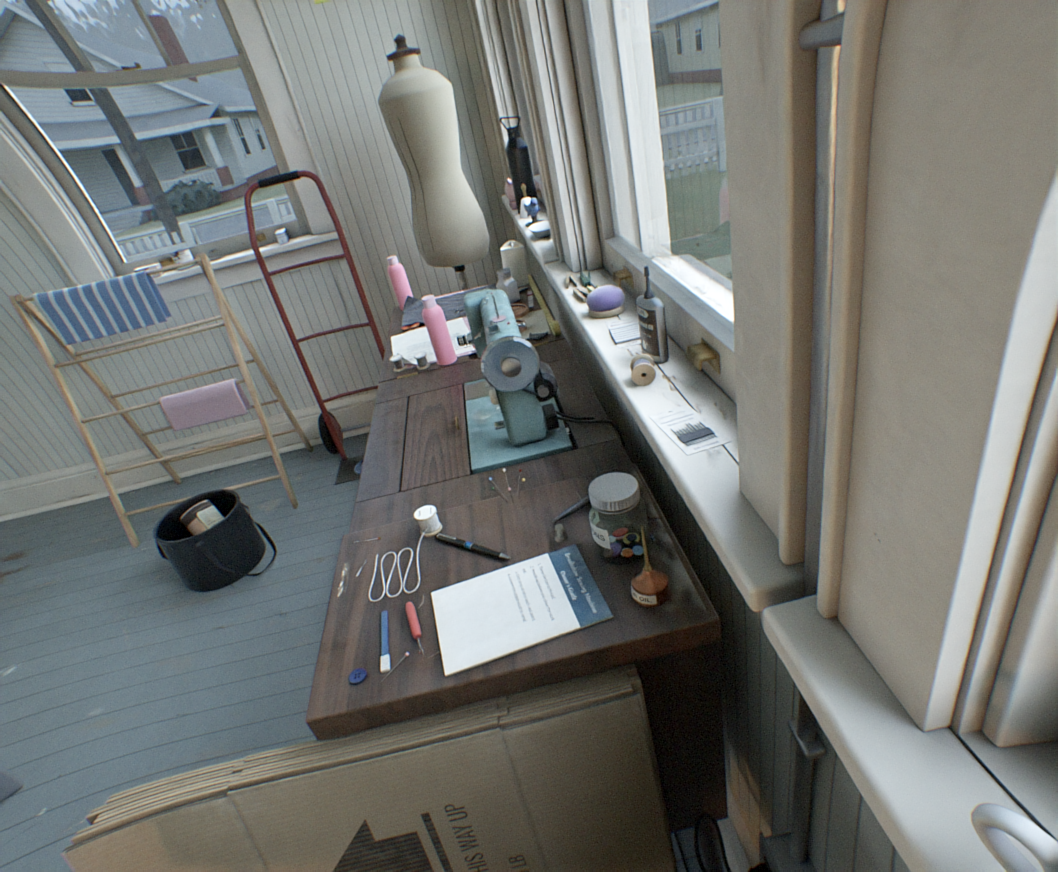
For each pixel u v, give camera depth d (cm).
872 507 37.6
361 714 68.3
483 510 94.9
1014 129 22.2
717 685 76.7
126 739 167.2
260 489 272.1
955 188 24.9
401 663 72.3
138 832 67.6
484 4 202.1
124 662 193.4
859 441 37.3
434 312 146.4
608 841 75.5
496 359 99.6
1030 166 21.9
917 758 36.7
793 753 70.8
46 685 192.1
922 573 33.9
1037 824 34.0
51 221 237.1
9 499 291.0
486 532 90.1
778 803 82.2
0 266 244.7
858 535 40.1
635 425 117.7
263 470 286.9
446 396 137.6
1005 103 22.4
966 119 23.8
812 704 42.6
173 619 207.1
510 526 90.2
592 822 74.1
